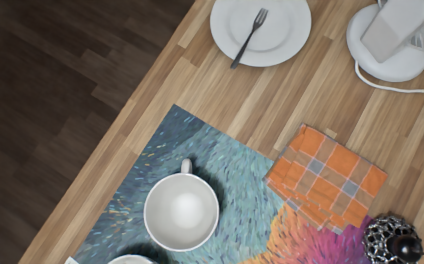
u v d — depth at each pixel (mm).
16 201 1531
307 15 638
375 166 571
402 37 504
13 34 1742
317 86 621
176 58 651
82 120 1606
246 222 570
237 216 573
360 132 596
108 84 1643
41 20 1752
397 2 482
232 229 568
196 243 503
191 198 576
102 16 1737
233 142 604
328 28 648
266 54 627
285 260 552
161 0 1740
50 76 1672
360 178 568
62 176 1546
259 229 566
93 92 1638
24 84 1670
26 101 1647
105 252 571
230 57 625
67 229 585
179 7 1724
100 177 604
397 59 593
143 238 573
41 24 1747
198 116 621
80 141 1582
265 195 578
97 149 617
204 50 652
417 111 599
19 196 1535
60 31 1730
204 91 632
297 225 564
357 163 571
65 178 1543
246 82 631
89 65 1674
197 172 595
